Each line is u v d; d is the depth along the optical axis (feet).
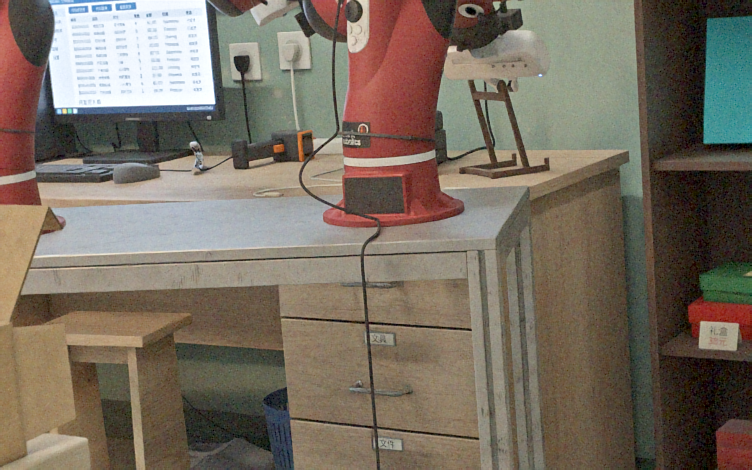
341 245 6.748
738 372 9.965
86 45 11.641
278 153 10.679
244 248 6.844
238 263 6.867
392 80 7.122
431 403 8.633
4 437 3.607
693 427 9.750
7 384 3.611
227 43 11.688
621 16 9.977
